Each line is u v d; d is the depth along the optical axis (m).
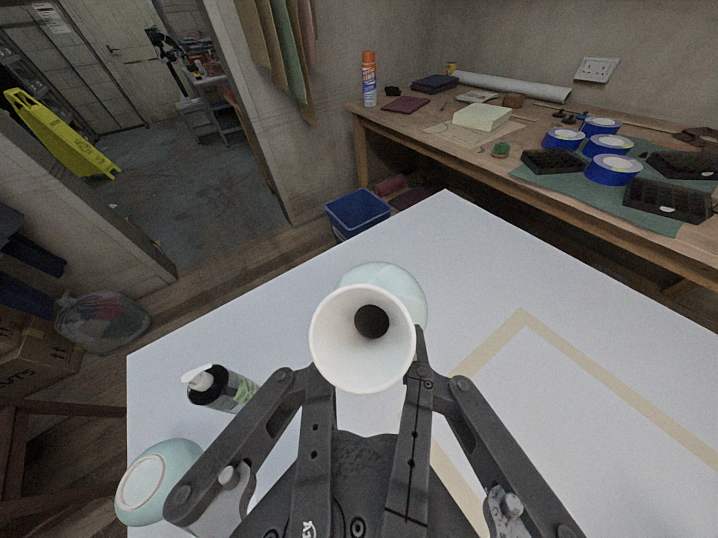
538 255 0.734
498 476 0.080
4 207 0.980
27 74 3.179
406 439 0.083
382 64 1.655
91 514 0.969
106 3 3.394
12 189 1.060
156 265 1.614
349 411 0.491
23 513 0.721
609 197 0.699
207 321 0.655
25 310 0.931
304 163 1.781
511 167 0.847
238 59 1.219
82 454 1.105
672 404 0.464
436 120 1.192
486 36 1.426
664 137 0.921
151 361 0.590
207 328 0.641
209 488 0.078
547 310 0.612
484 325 0.596
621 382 0.494
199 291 1.700
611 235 0.722
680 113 0.994
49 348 1.277
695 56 0.905
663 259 0.652
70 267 1.358
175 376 0.562
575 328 0.576
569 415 0.463
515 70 1.388
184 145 3.571
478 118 1.047
